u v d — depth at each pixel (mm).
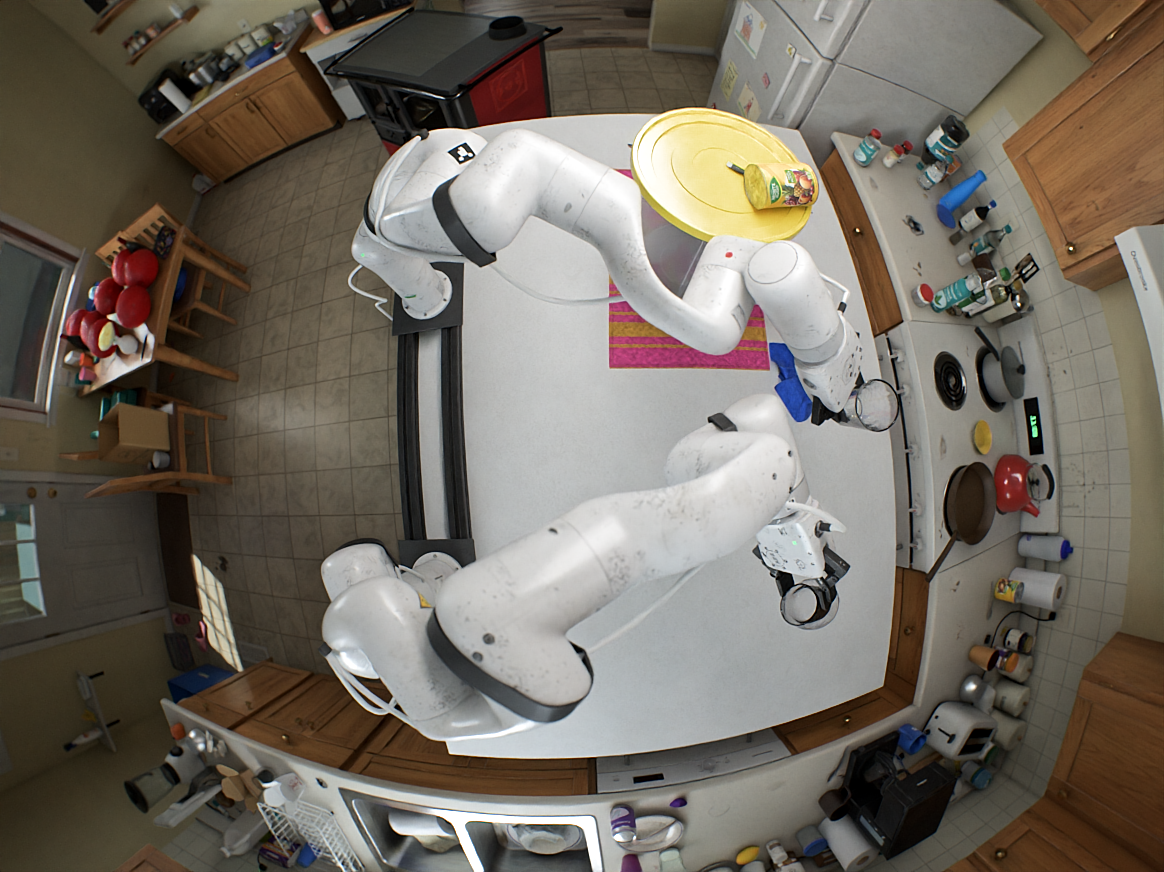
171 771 605
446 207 326
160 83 894
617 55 2129
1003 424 918
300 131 1885
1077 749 300
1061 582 629
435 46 1151
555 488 904
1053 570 721
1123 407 456
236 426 1847
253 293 1938
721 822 793
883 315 1120
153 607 1553
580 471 908
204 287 1922
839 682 842
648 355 930
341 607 298
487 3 2268
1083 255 409
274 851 644
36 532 730
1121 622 383
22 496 671
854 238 1179
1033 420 826
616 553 309
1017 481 786
